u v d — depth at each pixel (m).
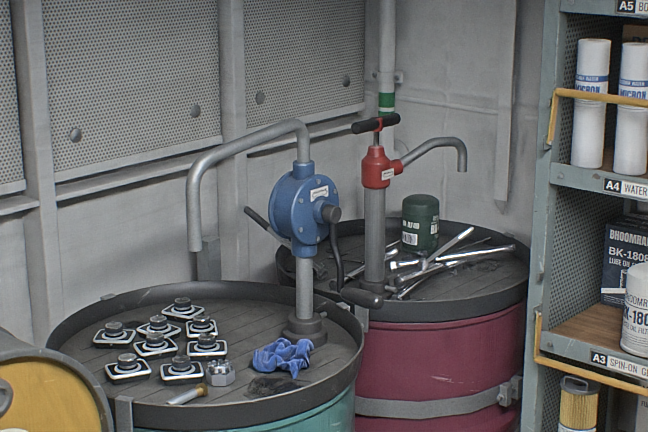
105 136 2.347
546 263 2.243
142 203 2.501
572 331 2.301
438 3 2.772
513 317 2.419
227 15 2.515
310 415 1.918
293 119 2.013
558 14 2.092
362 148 3.046
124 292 2.511
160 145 2.469
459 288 2.452
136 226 2.501
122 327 2.144
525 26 2.621
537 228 2.229
